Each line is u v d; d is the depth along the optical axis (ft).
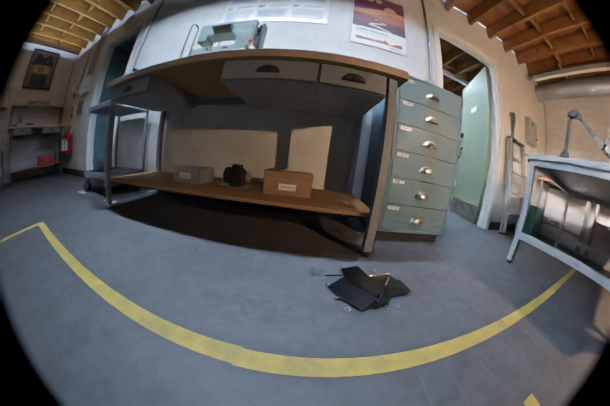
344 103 2.885
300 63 2.107
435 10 3.406
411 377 0.793
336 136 4.427
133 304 0.949
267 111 4.267
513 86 3.875
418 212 3.323
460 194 7.285
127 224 2.189
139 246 1.782
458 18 3.390
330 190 4.696
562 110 2.630
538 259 2.345
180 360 0.712
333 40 3.863
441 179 3.196
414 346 1.087
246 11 3.513
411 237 3.549
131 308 0.899
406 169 3.150
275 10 3.558
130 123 4.087
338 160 4.548
